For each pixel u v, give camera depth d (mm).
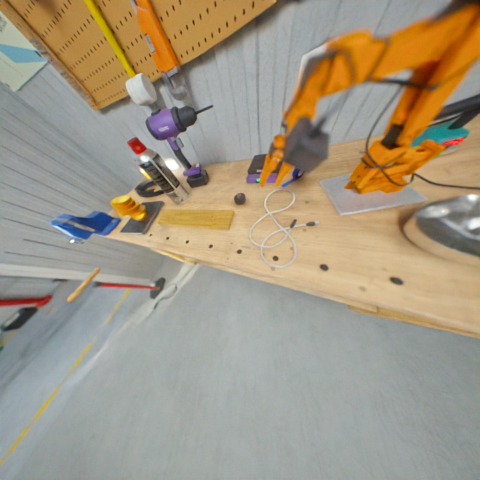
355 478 611
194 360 972
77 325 1475
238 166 587
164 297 1331
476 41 147
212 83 420
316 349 812
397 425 638
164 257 1639
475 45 148
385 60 147
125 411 954
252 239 356
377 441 633
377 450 624
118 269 1182
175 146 452
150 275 1494
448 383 660
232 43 351
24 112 728
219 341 984
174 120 384
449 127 306
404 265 234
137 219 532
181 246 427
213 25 329
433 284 213
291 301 977
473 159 297
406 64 151
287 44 327
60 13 408
